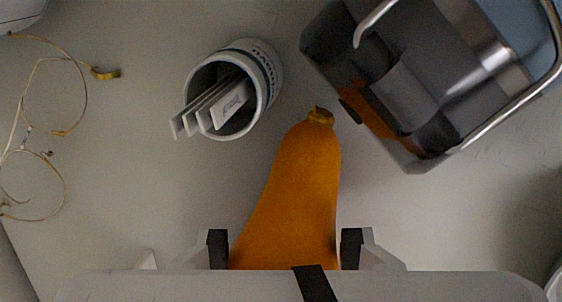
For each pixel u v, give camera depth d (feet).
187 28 0.912
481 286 0.704
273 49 0.877
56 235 1.239
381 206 0.961
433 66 0.581
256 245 0.905
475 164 0.876
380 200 0.956
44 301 1.363
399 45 0.587
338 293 0.727
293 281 0.756
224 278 0.779
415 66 0.584
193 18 0.901
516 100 0.556
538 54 0.559
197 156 1.026
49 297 1.350
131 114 1.025
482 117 0.620
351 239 0.865
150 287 0.785
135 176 1.092
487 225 0.919
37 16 0.937
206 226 1.098
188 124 0.689
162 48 0.943
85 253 1.239
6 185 1.211
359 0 0.615
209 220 1.089
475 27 0.551
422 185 0.920
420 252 0.981
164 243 1.153
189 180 1.057
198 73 0.806
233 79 0.866
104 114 1.044
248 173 1.010
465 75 0.579
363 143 0.916
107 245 1.206
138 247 1.181
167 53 0.944
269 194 0.904
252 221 0.932
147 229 1.149
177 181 1.067
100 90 1.021
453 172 0.893
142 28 0.936
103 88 1.017
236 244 0.960
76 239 1.226
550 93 0.794
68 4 0.956
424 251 0.978
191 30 0.912
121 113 1.031
